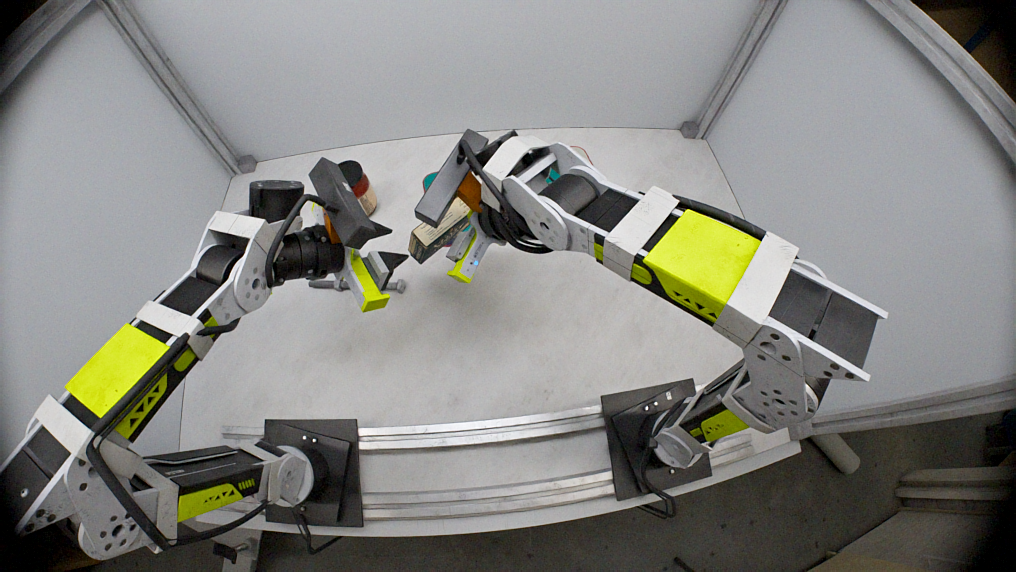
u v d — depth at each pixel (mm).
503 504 525
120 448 164
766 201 741
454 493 530
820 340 177
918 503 1049
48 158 315
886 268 444
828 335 177
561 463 591
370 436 568
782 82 616
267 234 308
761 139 722
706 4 595
